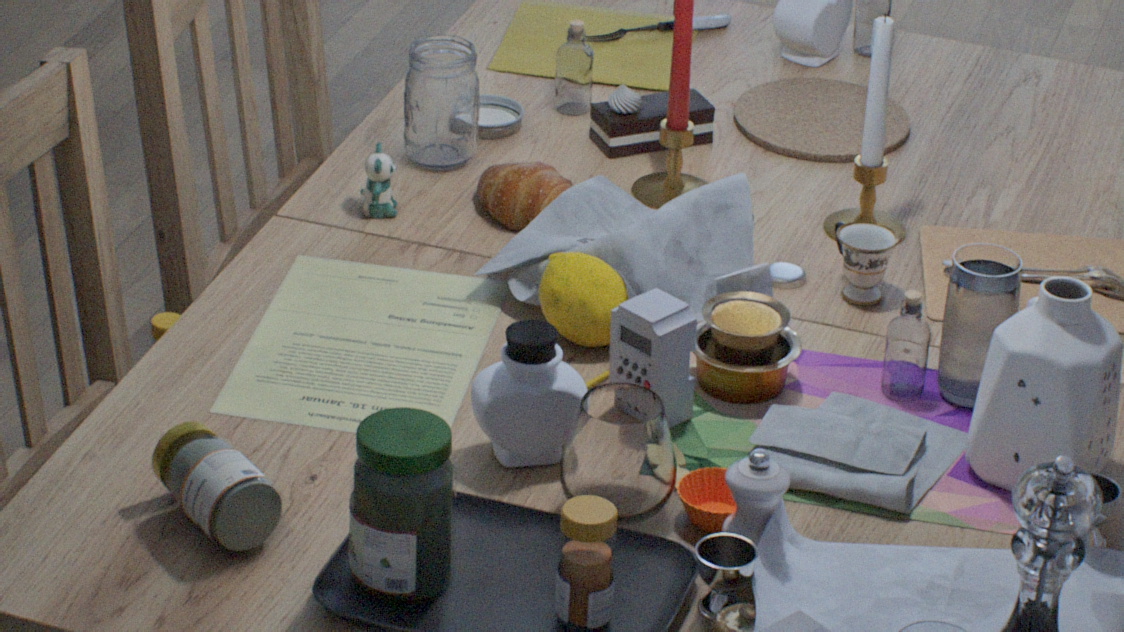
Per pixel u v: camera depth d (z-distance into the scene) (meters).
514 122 2.994
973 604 2.293
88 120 2.745
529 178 2.810
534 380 2.412
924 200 2.913
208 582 2.282
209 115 3.053
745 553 2.273
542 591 2.281
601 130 2.970
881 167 2.803
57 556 2.303
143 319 4.121
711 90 3.119
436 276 2.733
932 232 2.846
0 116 2.613
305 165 3.291
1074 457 2.389
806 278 2.759
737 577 2.240
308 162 3.298
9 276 2.676
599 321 2.588
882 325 2.686
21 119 2.649
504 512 2.367
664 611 2.258
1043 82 3.179
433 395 2.544
